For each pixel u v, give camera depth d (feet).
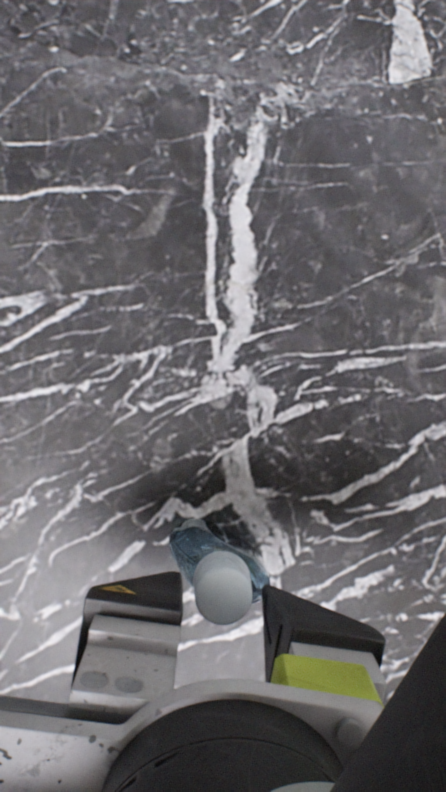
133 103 0.939
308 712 0.429
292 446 0.917
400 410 0.930
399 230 0.949
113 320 0.915
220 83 0.949
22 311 0.908
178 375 0.915
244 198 0.939
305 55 0.960
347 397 0.926
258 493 0.909
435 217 0.953
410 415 0.930
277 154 0.946
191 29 0.952
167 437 0.907
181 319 0.921
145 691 0.462
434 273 0.947
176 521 0.900
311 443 0.919
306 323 0.931
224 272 0.929
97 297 0.916
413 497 0.922
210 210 0.934
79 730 0.427
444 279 0.947
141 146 0.935
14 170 0.922
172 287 0.923
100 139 0.932
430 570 0.915
